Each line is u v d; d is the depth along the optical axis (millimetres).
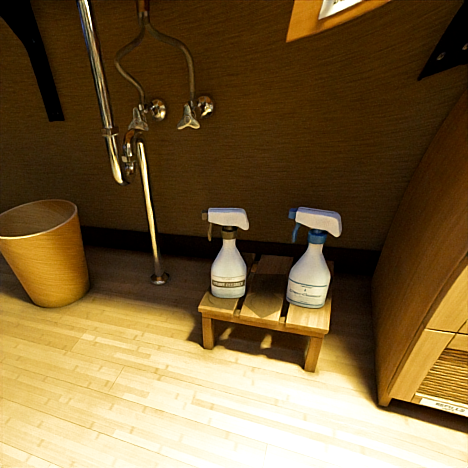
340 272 1090
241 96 904
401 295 701
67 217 1146
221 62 878
